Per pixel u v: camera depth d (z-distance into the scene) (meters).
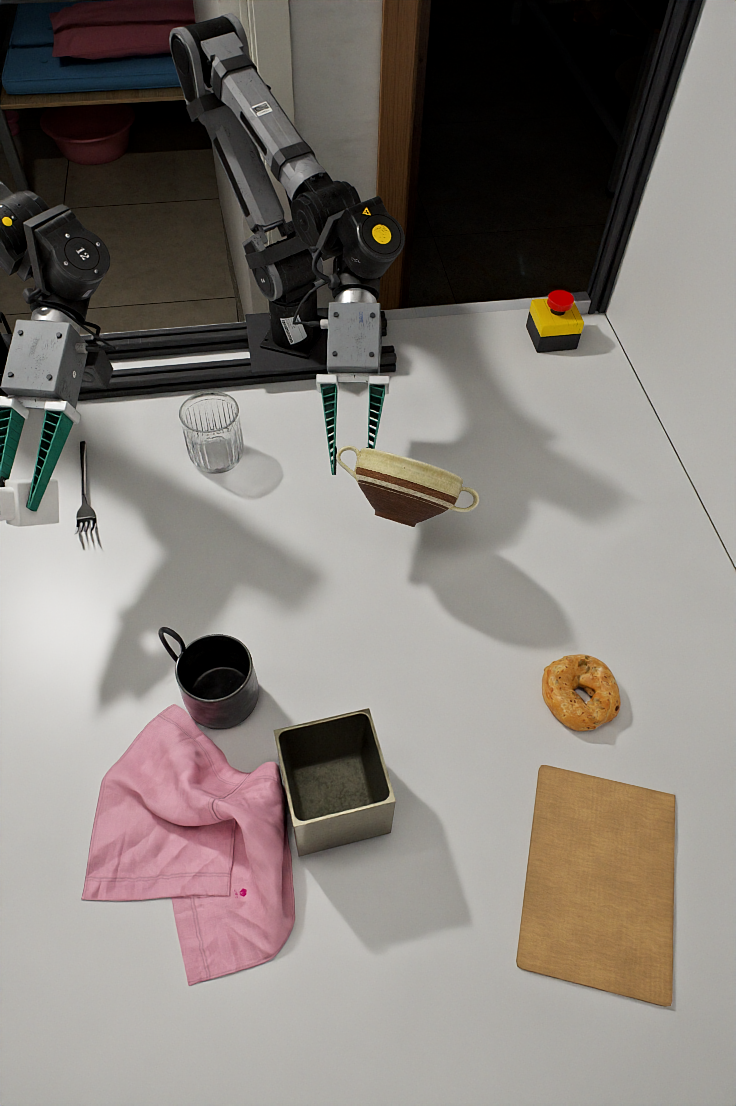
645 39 3.438
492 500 1.129
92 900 0.814
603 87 3.178
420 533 1.093
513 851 0.850
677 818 0.874
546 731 0.930
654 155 1.154
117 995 0.765
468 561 1.067
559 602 1.032
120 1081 0.726
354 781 0.879
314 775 0.882
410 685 0.960
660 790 0.892
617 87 3.180
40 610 1.011
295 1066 0.735
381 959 0.788
